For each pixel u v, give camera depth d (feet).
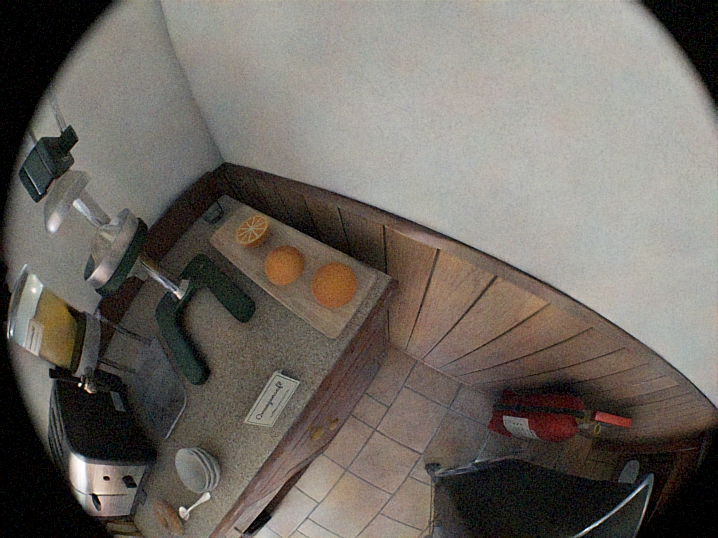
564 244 0.622
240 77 0.735
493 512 0.959
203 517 0.418
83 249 0.653
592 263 0.581
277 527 1.882
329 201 1.244
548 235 0.646
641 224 0.347
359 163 0.912
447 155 0.662
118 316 1.053
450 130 0.582
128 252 0.504
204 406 0.814
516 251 0.798
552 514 0.585
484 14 0.240
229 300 1.058
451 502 1.398
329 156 0.969
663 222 0.272
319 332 1.034
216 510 0.475
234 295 1.073
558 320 0.895
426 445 2.836
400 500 2.310
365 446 2.890
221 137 1.328
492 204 0.709
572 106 0.305
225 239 1.348
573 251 0.613
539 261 0.755
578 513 0.421
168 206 1.331
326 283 0.982
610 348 0.740
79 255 0.623
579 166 0.408
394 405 3.247
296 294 1.086
